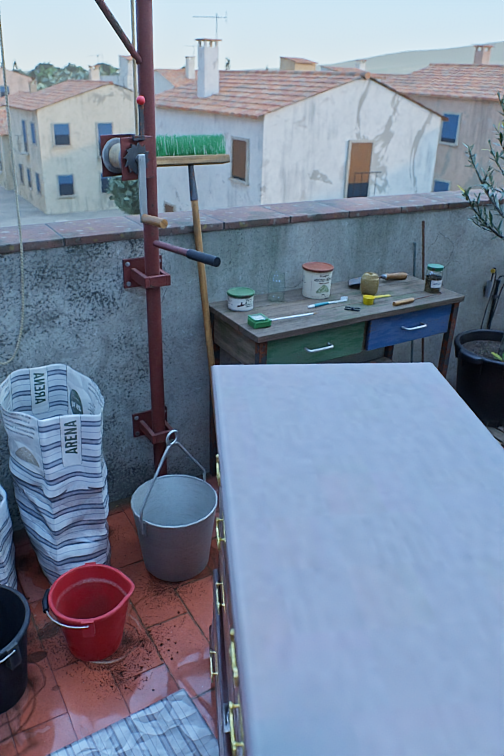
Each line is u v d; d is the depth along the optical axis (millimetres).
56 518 1818
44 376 2000
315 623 749
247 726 625
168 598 1983
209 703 1646
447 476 1041
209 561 2144
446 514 949
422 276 2763
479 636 736
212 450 2548
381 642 725
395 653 711
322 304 2291
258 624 745
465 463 1079
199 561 2043
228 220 2219
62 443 1735
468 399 2823
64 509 1830
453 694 663
